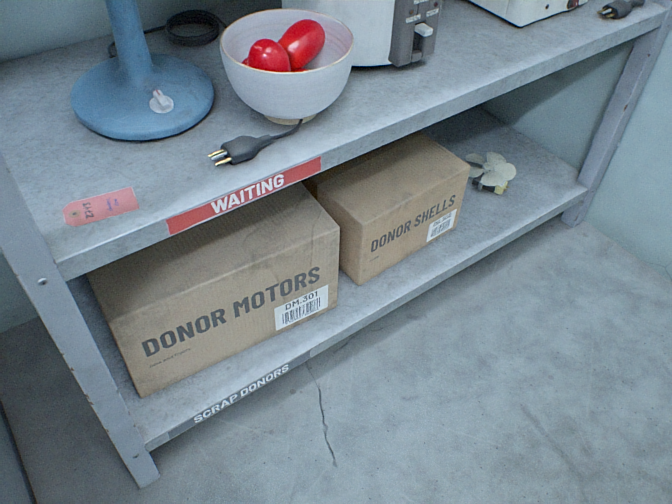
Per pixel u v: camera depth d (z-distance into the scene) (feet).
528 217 3.979
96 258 1.956
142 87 2.351
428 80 2.675
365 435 3.295
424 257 3.706
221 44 2.219
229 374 3.098
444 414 3.393
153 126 2.268
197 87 2.422
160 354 2.834
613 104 3.760
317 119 2.445
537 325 3.844
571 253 4.298
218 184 2.148
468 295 4.007
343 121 2.439
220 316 2.889
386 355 3.662
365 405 3.423
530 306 3.951
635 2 3.185
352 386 3.507
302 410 3.393
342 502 3.039
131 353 2.716
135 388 3.031
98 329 3.279
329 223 2.960
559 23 3.095
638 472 3.179
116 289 2.639
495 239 3.828
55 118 2.413
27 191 2.101
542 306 3.953
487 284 4.078
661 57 3.534
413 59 2.628
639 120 3.821
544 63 2.837
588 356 3.686
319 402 3.430
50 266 1.859
